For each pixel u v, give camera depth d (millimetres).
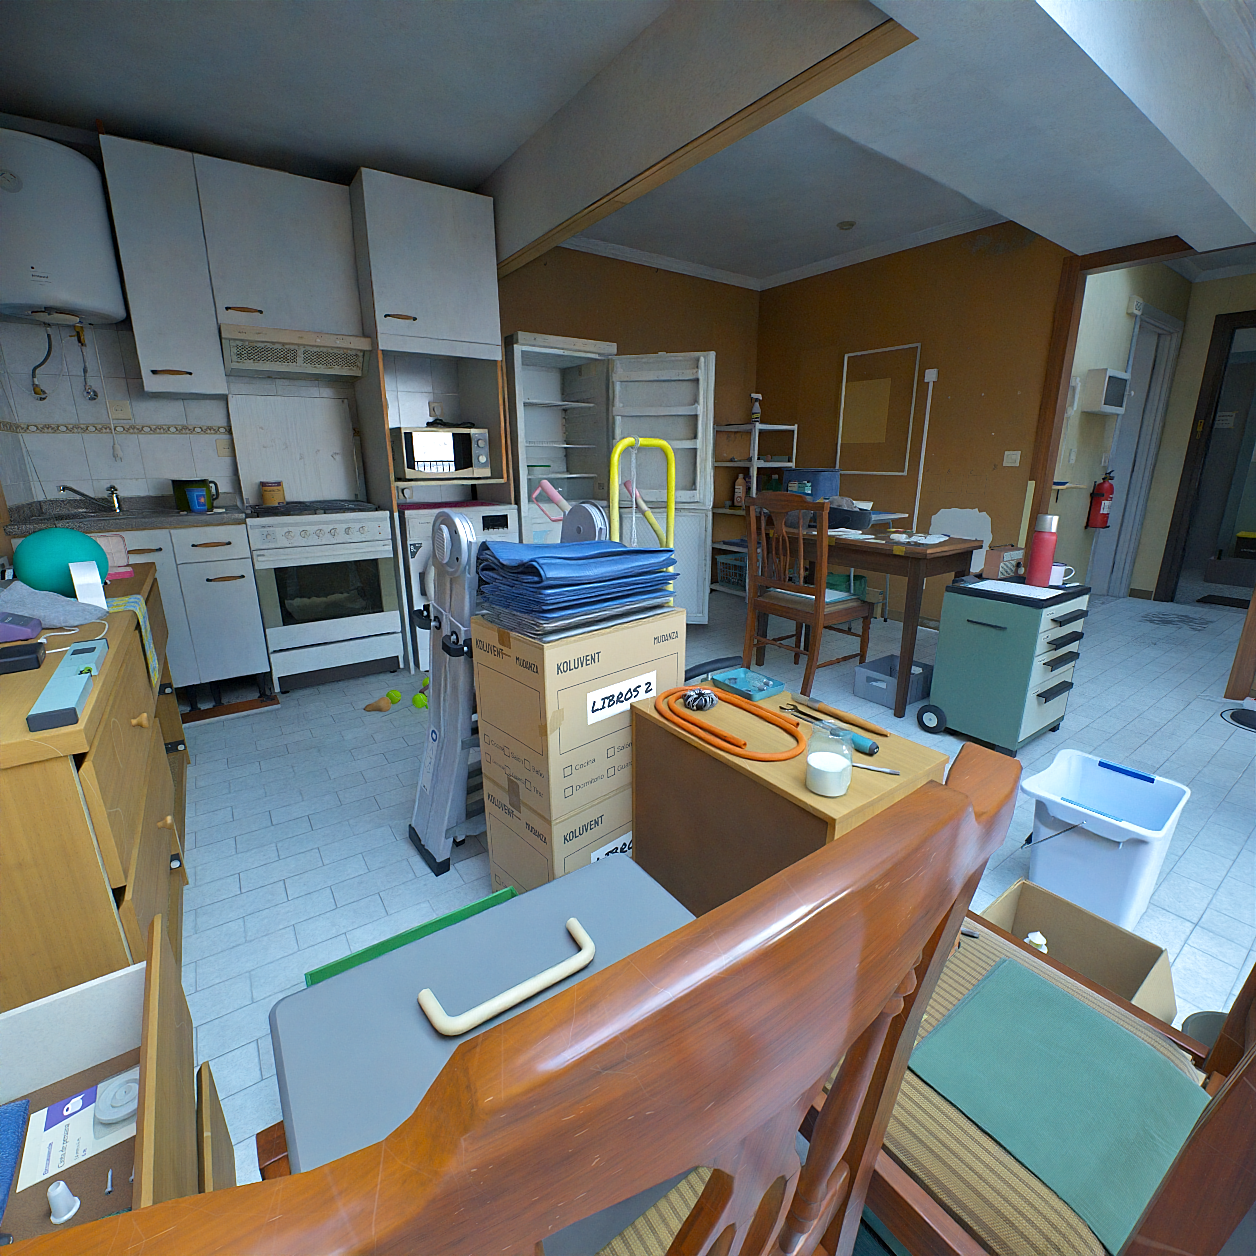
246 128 2405
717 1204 249
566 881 633
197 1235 138
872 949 231
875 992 243
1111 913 1332
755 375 4825
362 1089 420
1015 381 3316
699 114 1738
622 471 3460
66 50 1895
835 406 4278
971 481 3598
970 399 3527
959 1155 558
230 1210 143
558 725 1180
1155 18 1495
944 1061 636
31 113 2241
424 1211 143
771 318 4611
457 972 519
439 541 1305
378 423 2884
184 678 2545
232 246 2495
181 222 2382
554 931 565
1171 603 4654
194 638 2535
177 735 2157
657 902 603
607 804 1322
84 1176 660
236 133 2441
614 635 1236
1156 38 1520
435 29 1855
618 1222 487
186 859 1673
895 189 2996
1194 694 2843
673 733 1190
